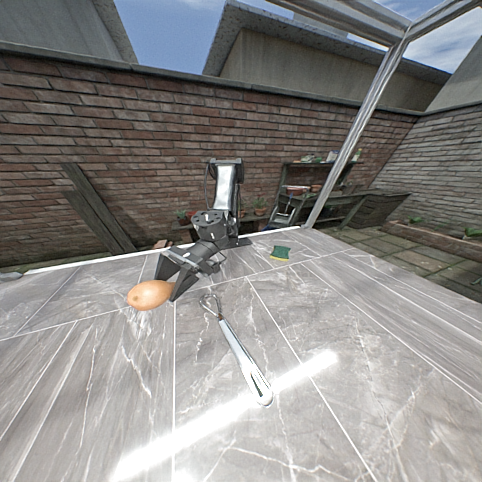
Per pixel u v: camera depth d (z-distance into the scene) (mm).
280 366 239
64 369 238
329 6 249
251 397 207
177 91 1016
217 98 1110
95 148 1098
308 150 1657
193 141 1261
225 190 348
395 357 248
